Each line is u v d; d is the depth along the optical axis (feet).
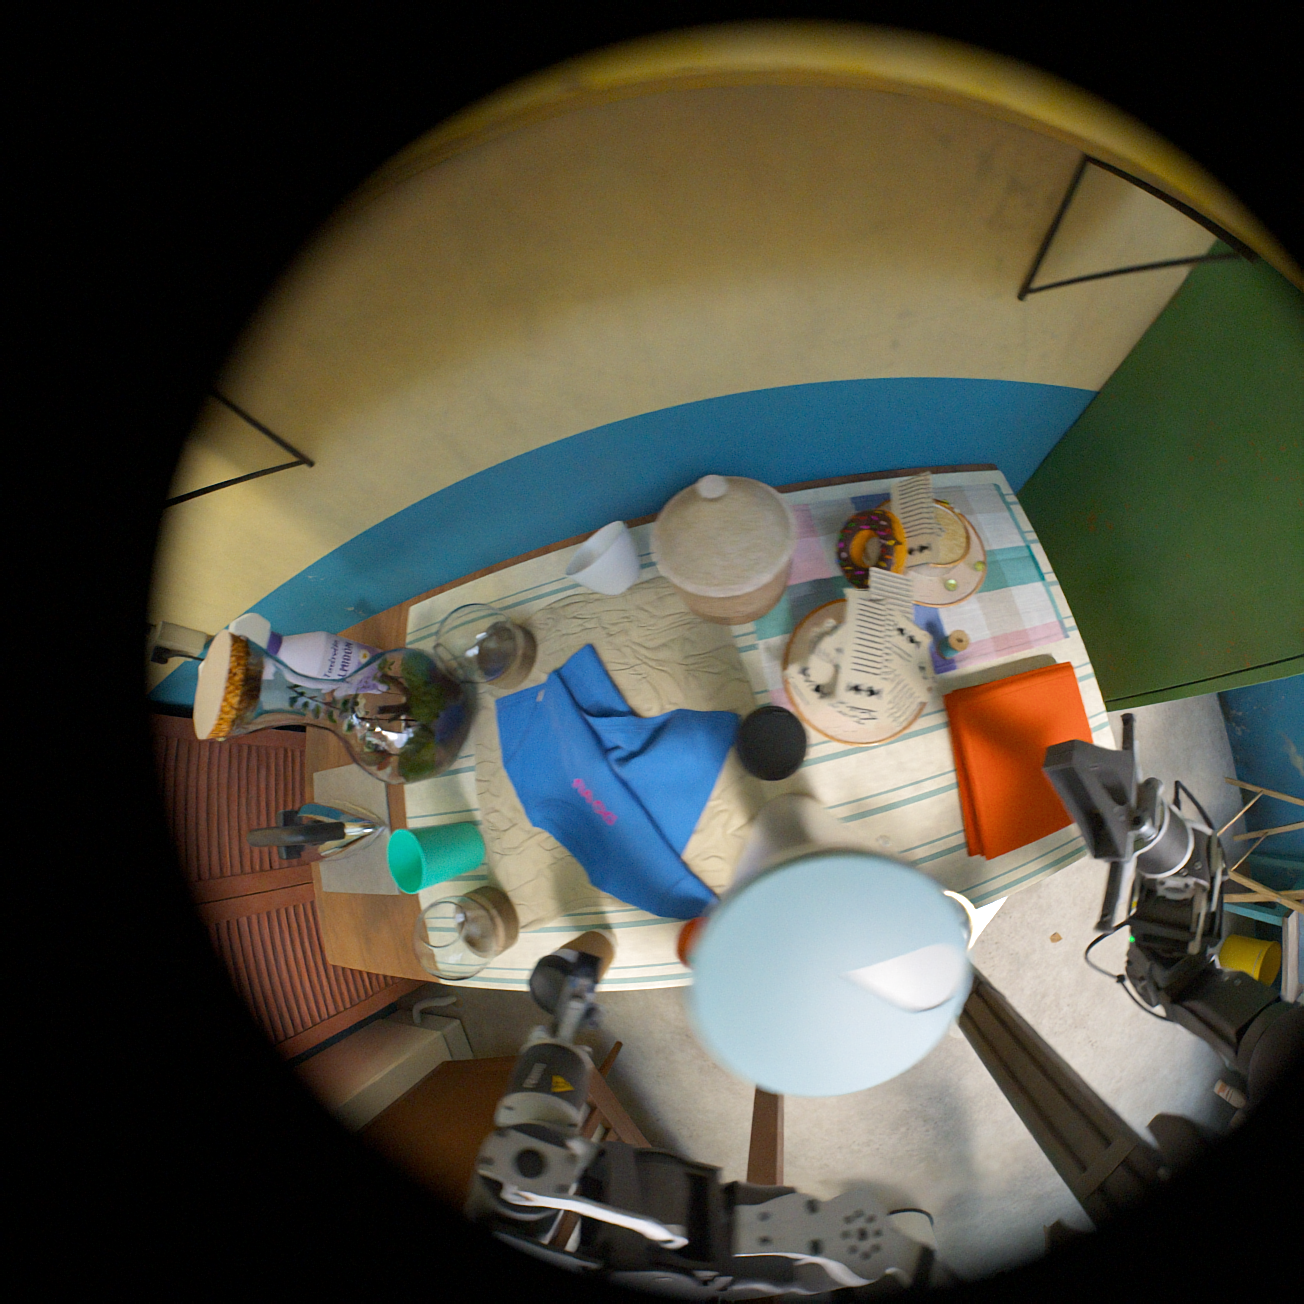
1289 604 0.701
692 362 0.952
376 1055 1.748
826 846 0.395
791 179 0.486
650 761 1.188
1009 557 1.528
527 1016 3.023
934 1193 2.320
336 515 0.850
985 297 0.833
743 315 0.835
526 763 1.253
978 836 1.189
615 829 1.189
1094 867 3.647
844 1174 2.500
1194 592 1.096
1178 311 0.707
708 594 1.097
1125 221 0.497
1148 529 1.251
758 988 0.321
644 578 1.467
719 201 0.513
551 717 1.291
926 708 1.352
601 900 1.139
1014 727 1.247
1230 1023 0.386
